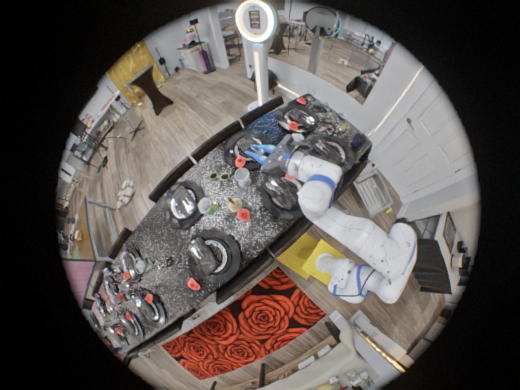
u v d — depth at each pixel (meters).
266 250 0.886
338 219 0.385
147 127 2.055
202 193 0.885
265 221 0.860
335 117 1.030
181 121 1.999
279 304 1.405
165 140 1.924
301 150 0.957
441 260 0.761
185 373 1.084
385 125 1.143
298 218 0.861
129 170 1.847
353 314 1.331
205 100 2.094
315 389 0.524
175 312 0.735
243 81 2.191
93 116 1.464
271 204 0.865
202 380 1.066
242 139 0.935
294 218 0.839
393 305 1.297
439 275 0.823
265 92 1.581
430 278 0.997
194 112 2.030
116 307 0.699
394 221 1.559
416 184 1.238
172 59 2.179
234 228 0.856
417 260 1.166
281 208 0.868
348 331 0.834
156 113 2.032
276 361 1.214
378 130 1.275
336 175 0.326
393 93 0.781
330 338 1.092
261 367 1.123
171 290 0.772
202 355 1.217
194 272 0.801
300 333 1.305
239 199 0.892
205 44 1.725
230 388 0.896
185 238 0.848
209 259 0.784
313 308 1.376
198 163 0.956
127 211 1.682
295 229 0.860
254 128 1.007
